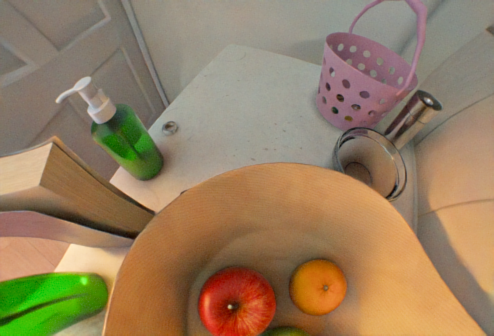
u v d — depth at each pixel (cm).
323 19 48.1
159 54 90.6
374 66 29.5
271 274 20.6
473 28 24.8
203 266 19.3
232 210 18.8
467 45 23.5
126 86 91.4
